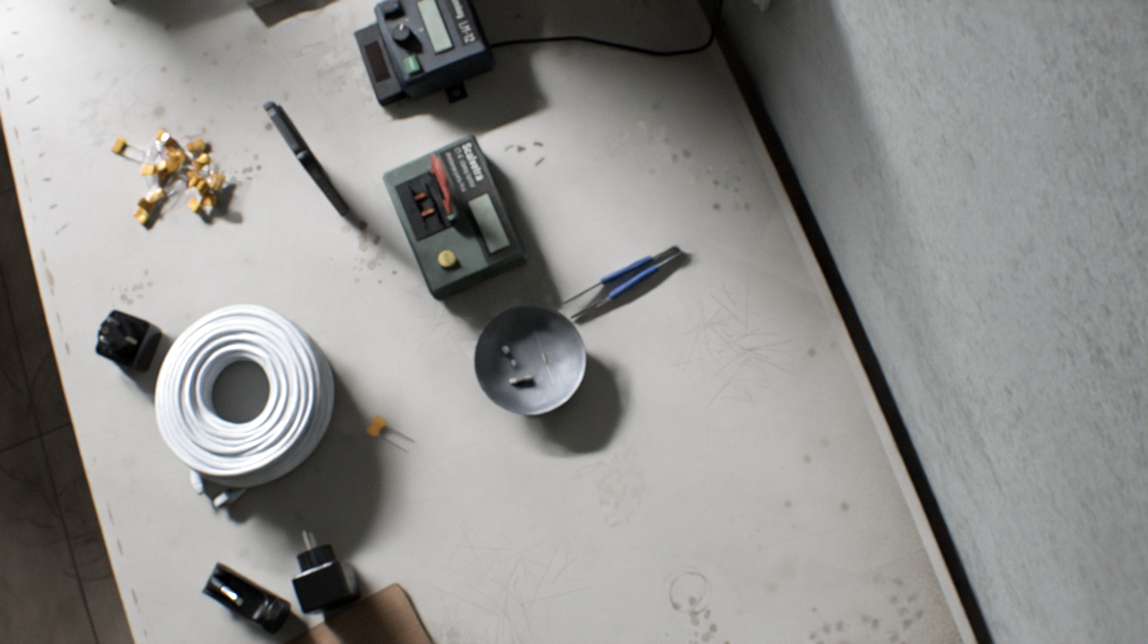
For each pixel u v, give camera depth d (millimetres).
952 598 1087
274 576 1146
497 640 1115
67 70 1296
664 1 1250
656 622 1106
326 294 1207
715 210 1192
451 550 1138
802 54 1019
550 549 1130
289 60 1272
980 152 715
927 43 731
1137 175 533
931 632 1081
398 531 1146
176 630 1142
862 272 1100
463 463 1156
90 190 1258
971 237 786
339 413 1178
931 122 779
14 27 1317
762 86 1207
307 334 1175
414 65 1204
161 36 1294
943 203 815
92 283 1233
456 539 1140
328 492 1161
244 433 1126
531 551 1131
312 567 1104
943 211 822
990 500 955
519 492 1145
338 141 1245
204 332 1148
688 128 1215
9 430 1993
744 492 1127
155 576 1156
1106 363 642
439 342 1186
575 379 1141
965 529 1062
